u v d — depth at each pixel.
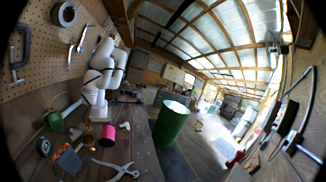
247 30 0.599
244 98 4.740
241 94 4.379
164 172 0.760
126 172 0.166
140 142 0.354
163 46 2.591
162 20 1.273
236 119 4.712
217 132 2.579
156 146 1.218
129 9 0.620
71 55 0.172
